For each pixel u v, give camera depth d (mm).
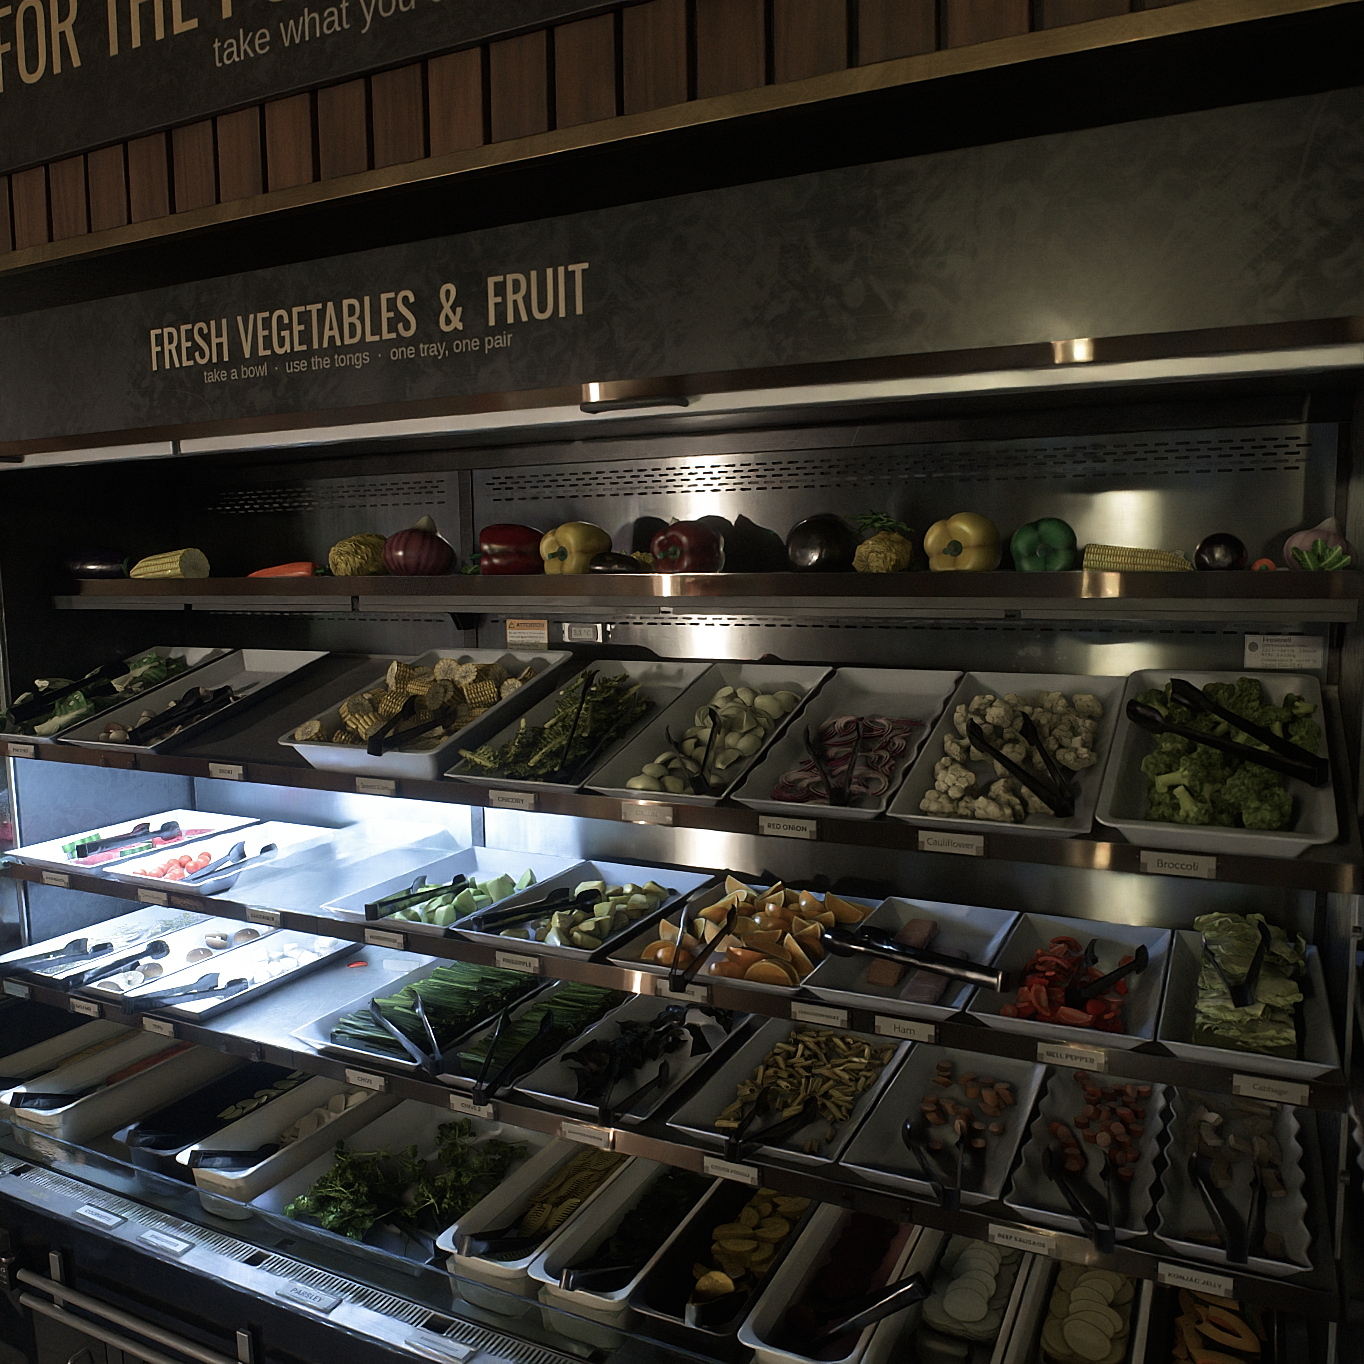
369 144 1602
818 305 1199
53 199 1898
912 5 1248
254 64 1644
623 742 1817
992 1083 1758
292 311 1520
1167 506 1726
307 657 2408
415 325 1432
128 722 2218
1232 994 1321
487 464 2242
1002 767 1520
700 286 1256
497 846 2361
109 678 2309
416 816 2449
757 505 2023
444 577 1913
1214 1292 1288
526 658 2089
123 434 1684
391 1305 1683
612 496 2150
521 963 1770
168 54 1718
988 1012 1482
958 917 1868
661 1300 1614
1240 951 1567
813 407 1631
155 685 2421
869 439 1898
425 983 2145
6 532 2310
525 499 2289
